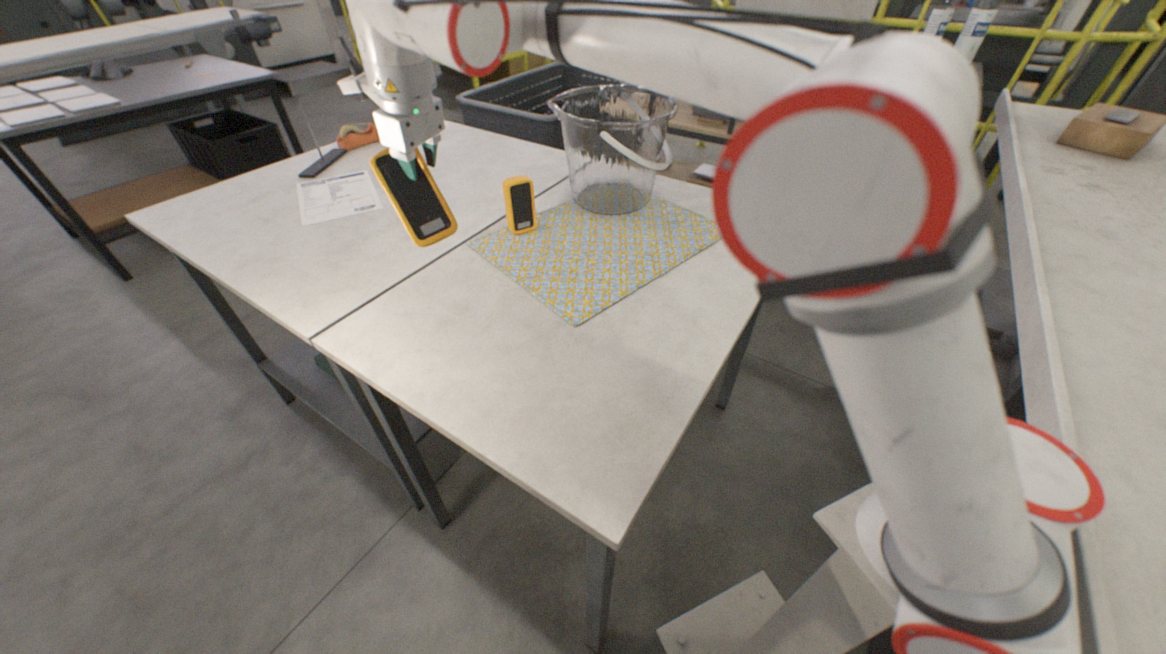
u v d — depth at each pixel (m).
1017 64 2.743
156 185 2.721
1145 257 0.891
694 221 1.176
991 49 2.768
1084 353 0.694
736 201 0.259
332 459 1.604
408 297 0.949
